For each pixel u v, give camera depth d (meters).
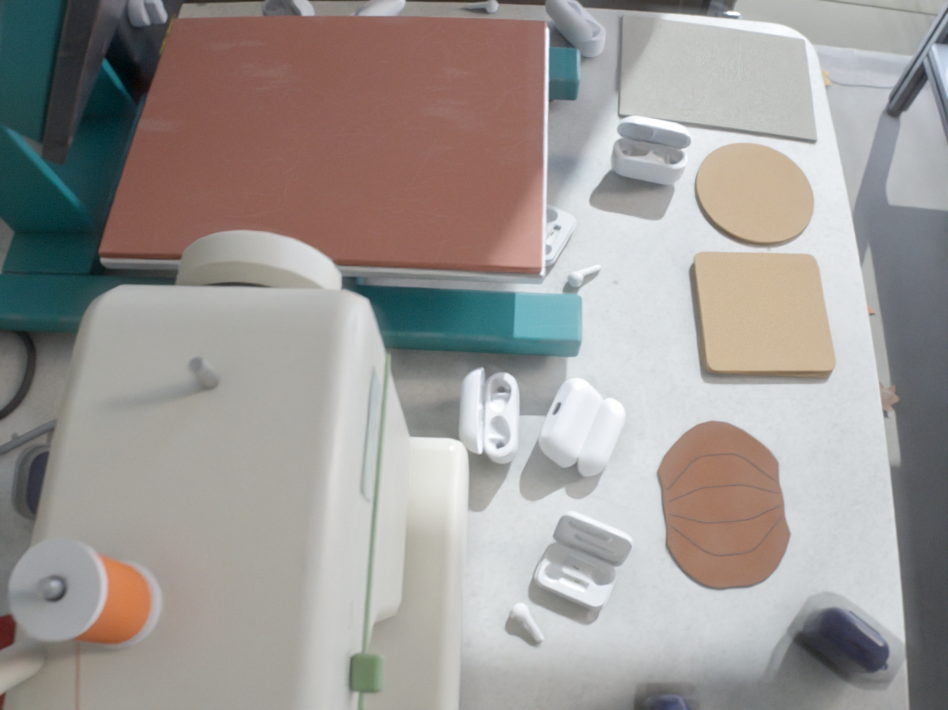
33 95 0.370
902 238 1.479
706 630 0.506
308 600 0.246
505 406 0.544
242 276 0.313
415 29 0.593
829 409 0.566
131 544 0.252
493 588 0.520
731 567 0.520
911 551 1.237
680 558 0.524
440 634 0.441
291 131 0.555
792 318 0.587
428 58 0.581
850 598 0.511
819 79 0.694
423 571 0.455
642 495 0.544
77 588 0.204
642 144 0.626
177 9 0.671
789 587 0.516
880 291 1.432
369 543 0.313
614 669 0.498
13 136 0.480
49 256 0.583
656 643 0.504
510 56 0.580
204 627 0.242
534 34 0.590
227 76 0.578
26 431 0.566
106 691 0.233
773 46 0.706
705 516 0.535
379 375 0.329
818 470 0.548
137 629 0.234
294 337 0.282
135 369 0.277
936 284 1.437
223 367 0.277
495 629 0.509
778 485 0.542
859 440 0.556
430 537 0.463
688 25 0.716
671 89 0.683
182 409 0.271
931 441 1.312
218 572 0.249
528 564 0.526
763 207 0.632
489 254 0.512
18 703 0.231
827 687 0.488
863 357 0.583
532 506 0.542
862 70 1.656
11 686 0.220
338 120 0.558
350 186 0.535
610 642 0.505
